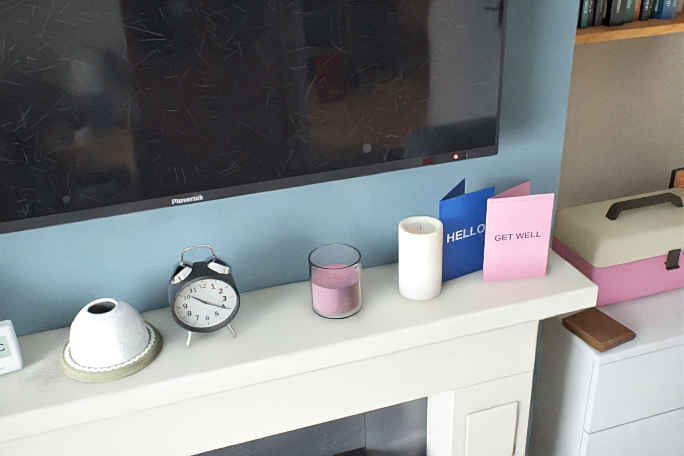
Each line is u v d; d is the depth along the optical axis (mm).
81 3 823
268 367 982
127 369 956
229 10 876
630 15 1346
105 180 921
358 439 1324
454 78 1010
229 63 904
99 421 1014
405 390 1169
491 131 1067
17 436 909
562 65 1142
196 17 868
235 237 1098
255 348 1002
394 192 1149
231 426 1091
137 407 945
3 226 908
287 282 1162
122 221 1031
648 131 1700
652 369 1402
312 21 913
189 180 956
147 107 897
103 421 1016
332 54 941
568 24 1113
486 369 1205
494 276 1132
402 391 1168
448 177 1168
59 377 961
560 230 1521
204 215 1066
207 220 1071
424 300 1095
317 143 990
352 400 1143
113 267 1058
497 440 1284
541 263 1133
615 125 1663
